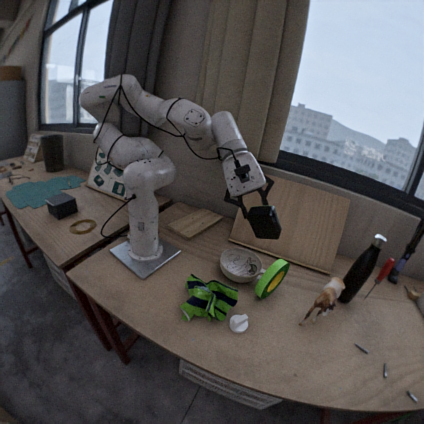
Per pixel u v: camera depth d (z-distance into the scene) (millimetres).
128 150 473
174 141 940
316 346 369
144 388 726
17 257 1245
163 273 546
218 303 455
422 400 148
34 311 901
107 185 994
